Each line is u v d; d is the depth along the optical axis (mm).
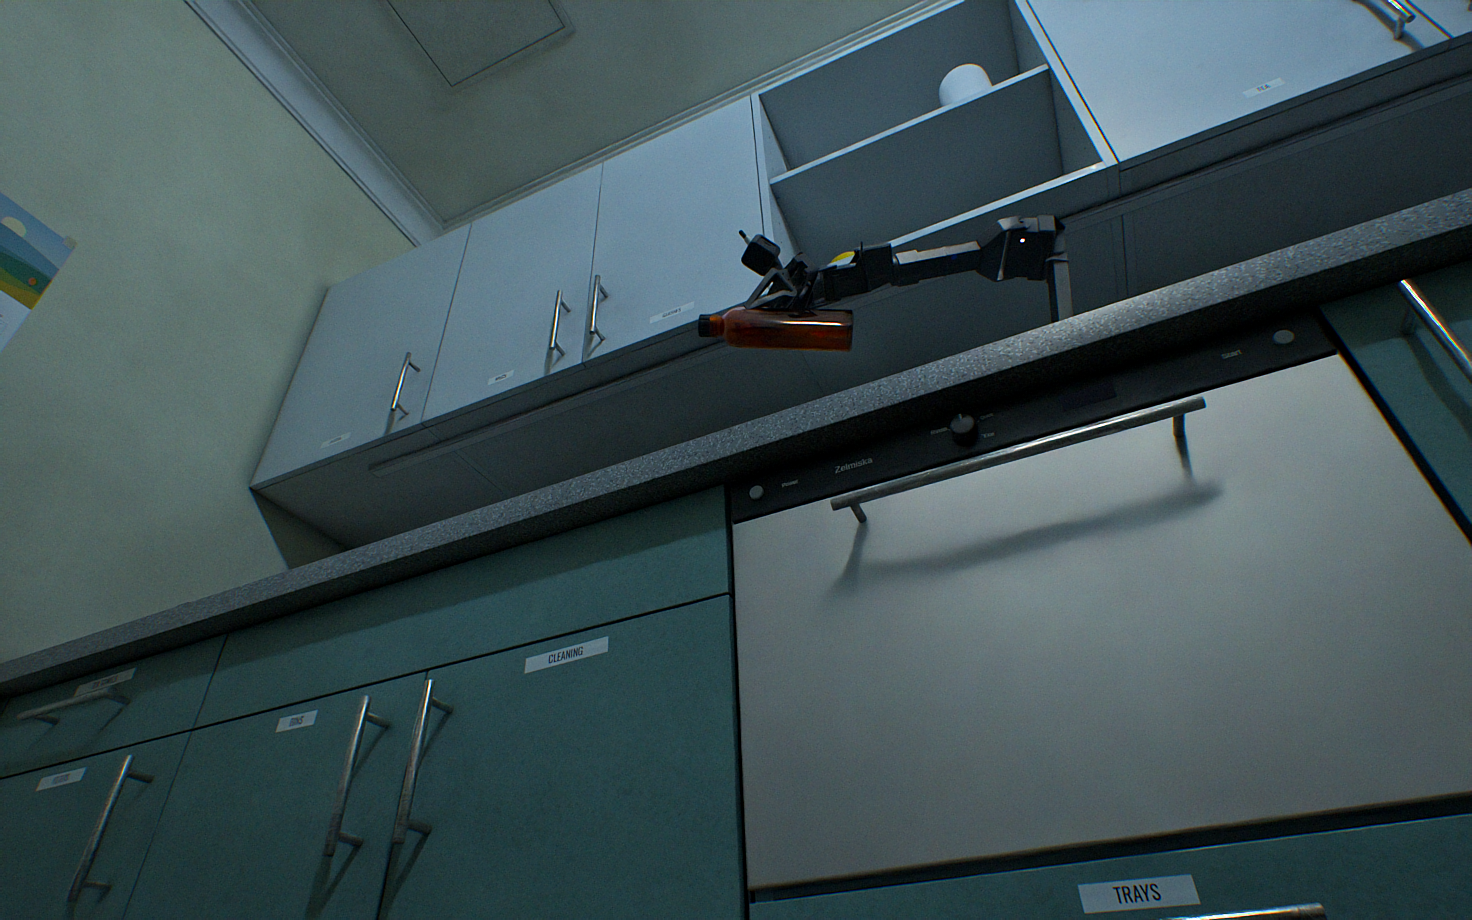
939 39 1800
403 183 2638
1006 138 1625
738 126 1843
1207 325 770
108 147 1787
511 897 761
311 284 2241
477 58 2335
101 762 1132
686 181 1807
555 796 801
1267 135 1266
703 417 1745
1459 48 1169
